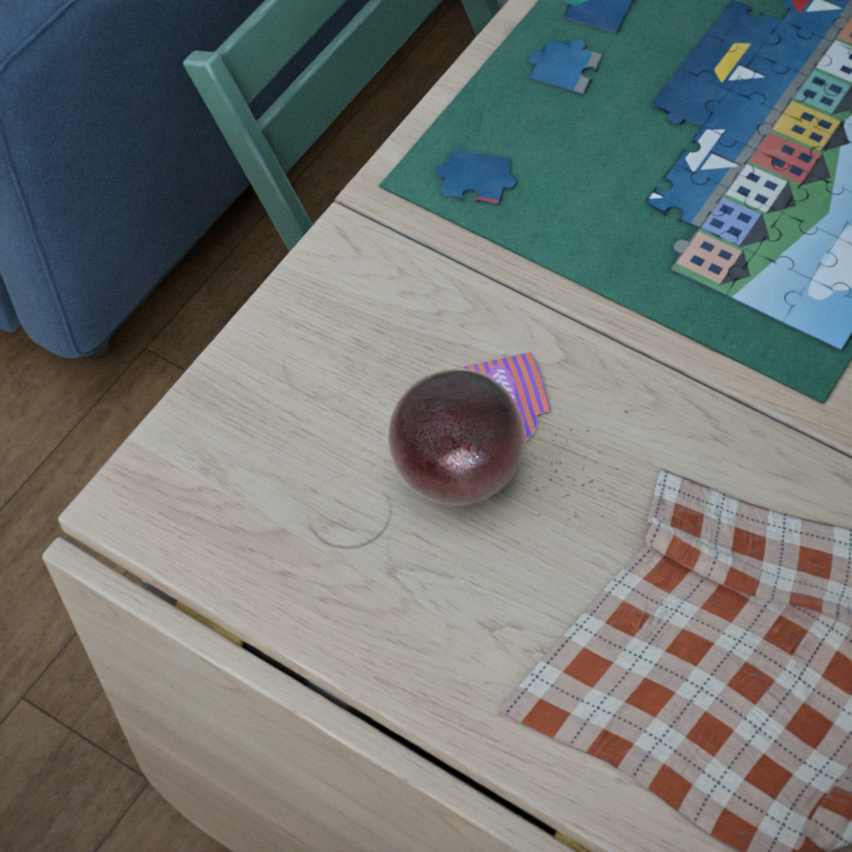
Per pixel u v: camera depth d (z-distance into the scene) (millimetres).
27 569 2053
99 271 2032
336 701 1187
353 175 2394
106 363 2220
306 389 1291
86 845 1863
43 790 1898
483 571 1203
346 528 1223
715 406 1277
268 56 1574
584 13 1501
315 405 1283
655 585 1192
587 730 1133
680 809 1102
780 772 1115
